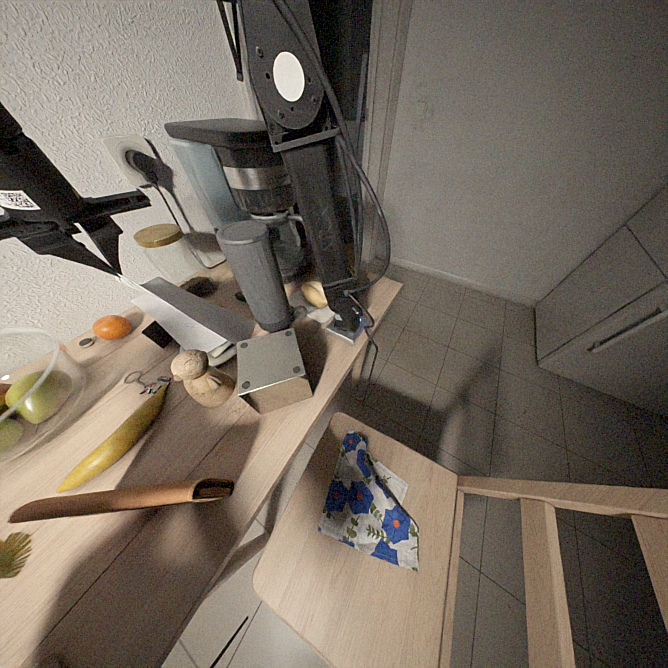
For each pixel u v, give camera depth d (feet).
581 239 4.035
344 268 1.046
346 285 1.117
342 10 8.013
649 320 2.579
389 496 1.628
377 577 1.401
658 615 2.205
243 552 1.822
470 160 4.097
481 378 4.004
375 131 4.223
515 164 3.821
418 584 1.384
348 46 8.578
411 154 4.517
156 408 1.127
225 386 1.181
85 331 1.577
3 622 0.709
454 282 5.947
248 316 1.674
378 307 1.766
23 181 0.566
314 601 1.332
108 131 1.295
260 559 1.448
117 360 1.389
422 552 1.480
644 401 3.429
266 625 2.128
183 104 1.534
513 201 4.174
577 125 3.209
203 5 1.421
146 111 1.395
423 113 3.978
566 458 3.144
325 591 1.359
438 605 1.328
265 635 2.089
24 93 1.032
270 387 0.963
